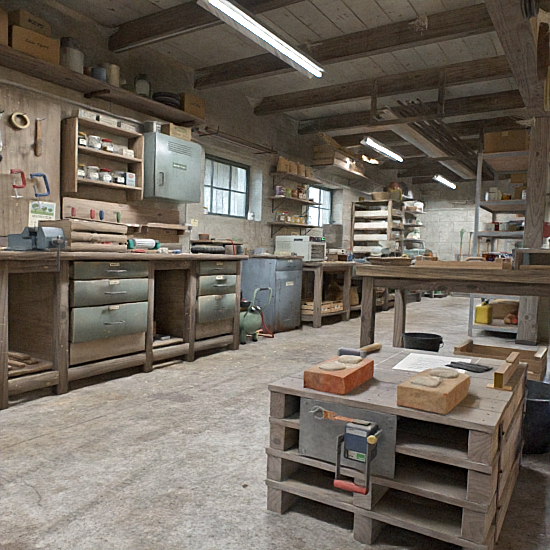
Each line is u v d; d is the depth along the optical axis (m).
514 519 1.389
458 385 1.234
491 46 3.519
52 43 2.745
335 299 5.670
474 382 1.456
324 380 1.312
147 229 3.616
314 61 3.332
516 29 2.544
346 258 6.045
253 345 3.923
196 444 1.878
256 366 3.197
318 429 1.307
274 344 3.987
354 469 1.267
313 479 1.407
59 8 3.027
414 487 1.179
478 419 1.123
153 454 1.776
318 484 1.377
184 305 3.284
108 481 1.561
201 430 2.027
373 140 5.525
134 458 1.738
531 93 3.522
